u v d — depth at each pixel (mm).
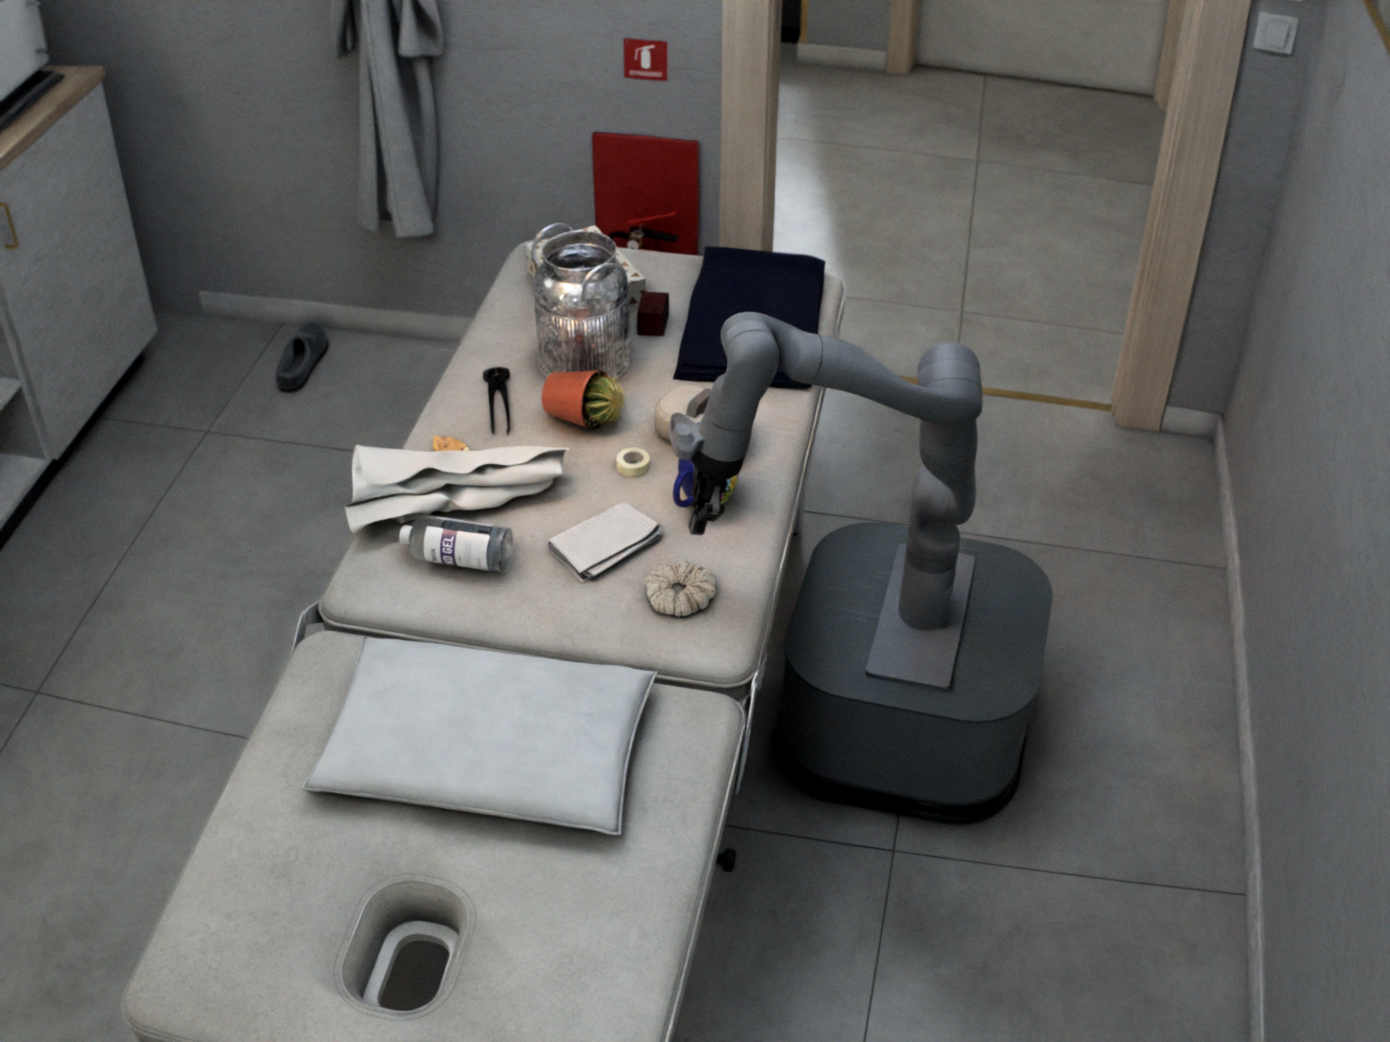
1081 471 3523
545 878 1916
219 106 3539
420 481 2400
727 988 2489
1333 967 2032
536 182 3531
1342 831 2122
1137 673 3037
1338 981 1994
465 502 2414
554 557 2370
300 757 2059
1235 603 3115
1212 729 2920
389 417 3654
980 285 4122
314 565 3259
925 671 2624
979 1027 2427
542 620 2273
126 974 2462
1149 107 5036
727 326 2043
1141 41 4961
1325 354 2623
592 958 1827
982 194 4513
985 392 3748
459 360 2778
